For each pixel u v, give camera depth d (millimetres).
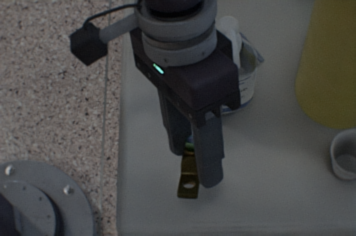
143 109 879
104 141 1666
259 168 838
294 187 826
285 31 917
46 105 1715
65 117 1699
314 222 807
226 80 559
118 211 830
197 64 563
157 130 866
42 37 1799
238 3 939
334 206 813
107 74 1742
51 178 1584
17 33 1809
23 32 1809
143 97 886
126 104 885
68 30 1804
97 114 1697
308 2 934
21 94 1732
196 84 546
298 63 895
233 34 709
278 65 896
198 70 557
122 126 874
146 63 613
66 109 1708
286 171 835
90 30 545
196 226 814
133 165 848
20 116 1706
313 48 741
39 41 1794
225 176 836
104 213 1591
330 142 847
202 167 638
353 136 801
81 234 1525
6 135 1686
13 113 1711
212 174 655
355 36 654
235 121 866
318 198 818
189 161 679
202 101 557
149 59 601
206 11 540
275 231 811
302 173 833
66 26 1809
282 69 893
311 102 828
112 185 1619
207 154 628
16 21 1825
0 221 1329
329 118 832
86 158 1650
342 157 834
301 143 849
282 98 876
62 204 1556
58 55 1773
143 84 894
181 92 567
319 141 849
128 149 858
